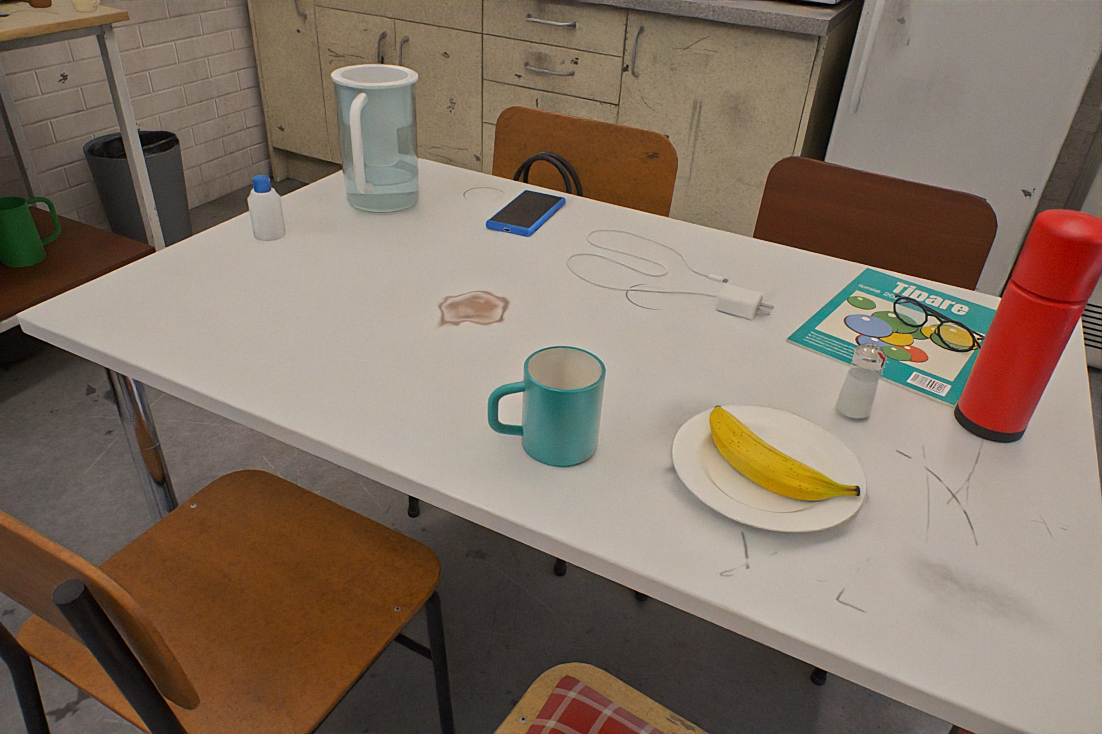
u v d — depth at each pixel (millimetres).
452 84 2727
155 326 967
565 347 799
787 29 2129
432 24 2652
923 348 1013
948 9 1937
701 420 840
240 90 3111
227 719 869
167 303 1014
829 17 2108
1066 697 603
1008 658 630
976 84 1986
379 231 1227
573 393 738
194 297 1030
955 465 827
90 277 2107
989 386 840
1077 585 698
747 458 768
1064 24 1849
